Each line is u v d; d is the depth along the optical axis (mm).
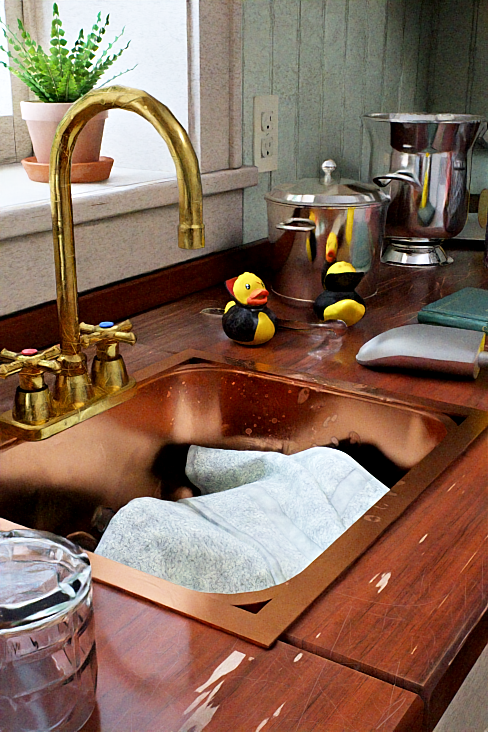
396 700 470
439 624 534
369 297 1208
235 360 985
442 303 1159
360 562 599
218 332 1095
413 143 1350
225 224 1310
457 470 732
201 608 543
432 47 1866
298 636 522
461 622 536
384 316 1165
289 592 560
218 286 1313
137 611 545
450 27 1831
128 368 968
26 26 1305
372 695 474
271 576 790
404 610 547
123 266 1132
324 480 862
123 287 1137
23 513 804
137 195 1108
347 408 906
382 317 1161
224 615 536
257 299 1023
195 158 696
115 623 533
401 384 924
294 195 1154
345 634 524
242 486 899
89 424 865
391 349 998
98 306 1103
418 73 1837
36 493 815
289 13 1381
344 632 526
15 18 1295
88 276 1080
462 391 905
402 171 1373
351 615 542
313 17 1444
